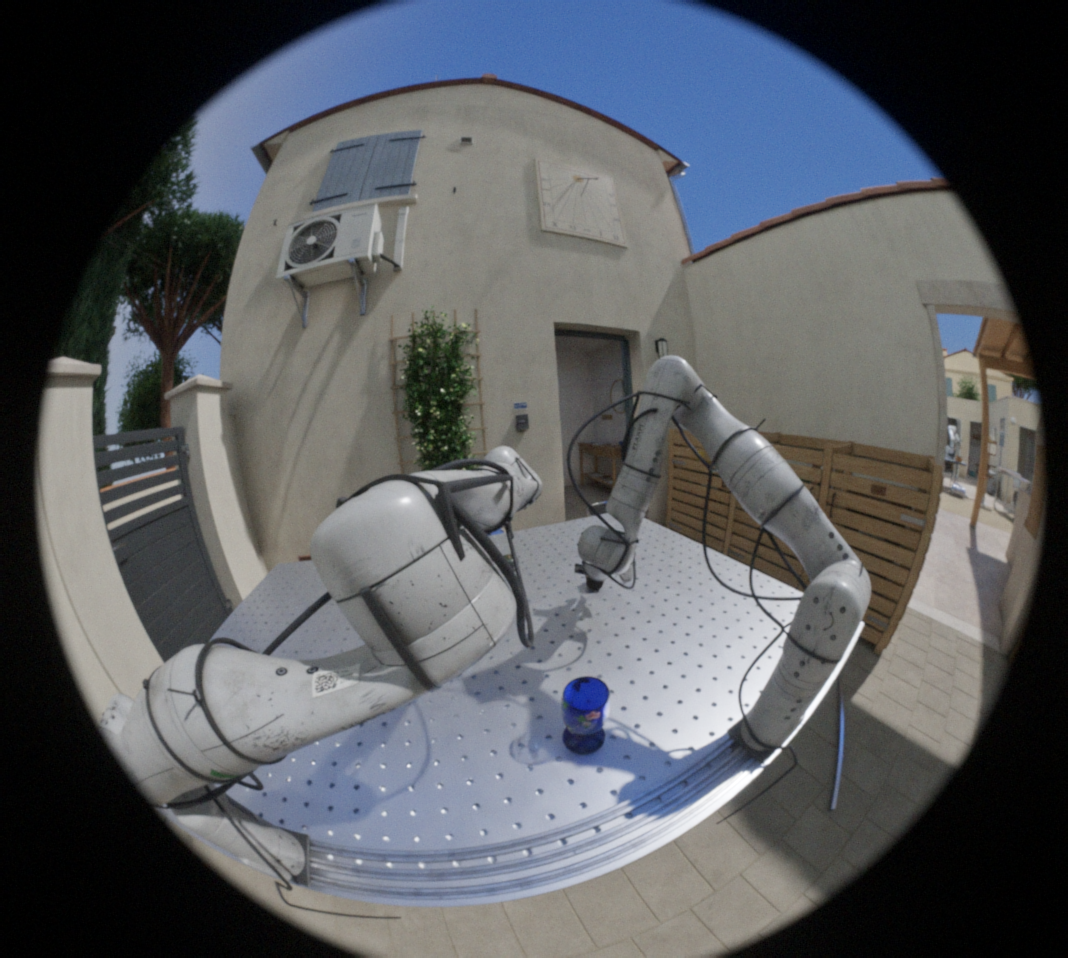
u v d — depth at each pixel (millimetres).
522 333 2249
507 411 2345
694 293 2612
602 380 4802
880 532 808
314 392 1791
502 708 455
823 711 610
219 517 1225
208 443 1134
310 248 1212
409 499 120
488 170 1738
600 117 1753
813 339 1496
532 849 172
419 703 451
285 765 205
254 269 1250
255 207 960
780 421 2033
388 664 110
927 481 509
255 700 69
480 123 1479
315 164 1058
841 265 955
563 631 684
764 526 321
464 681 524
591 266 2299
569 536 1291
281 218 1178
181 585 776
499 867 134
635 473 456
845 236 771
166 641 477
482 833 201
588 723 315
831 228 846
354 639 621
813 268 1216
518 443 2427
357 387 1913
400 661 108
